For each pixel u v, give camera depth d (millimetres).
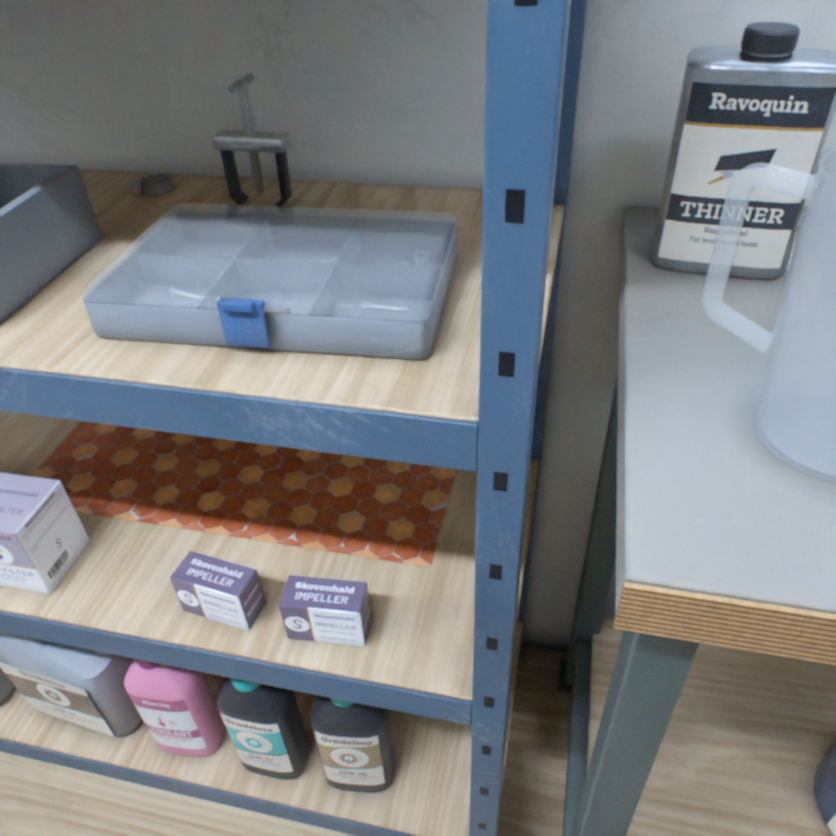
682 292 599
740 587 364
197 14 722
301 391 492
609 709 538
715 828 891
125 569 830
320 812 970
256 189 739
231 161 730
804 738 975
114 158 848
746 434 456
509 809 1075
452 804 971
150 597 797
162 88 780
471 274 616
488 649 621
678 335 548
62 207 635
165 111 796
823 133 532
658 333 551
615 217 759
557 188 716
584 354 876
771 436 453
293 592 723
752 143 545
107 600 796
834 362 514
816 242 663
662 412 476
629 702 499
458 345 530
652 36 646
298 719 956
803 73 508
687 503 411
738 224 586
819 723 990
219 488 928
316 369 512
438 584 797
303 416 490
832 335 541
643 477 429
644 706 498
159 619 774
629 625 390
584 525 1066
